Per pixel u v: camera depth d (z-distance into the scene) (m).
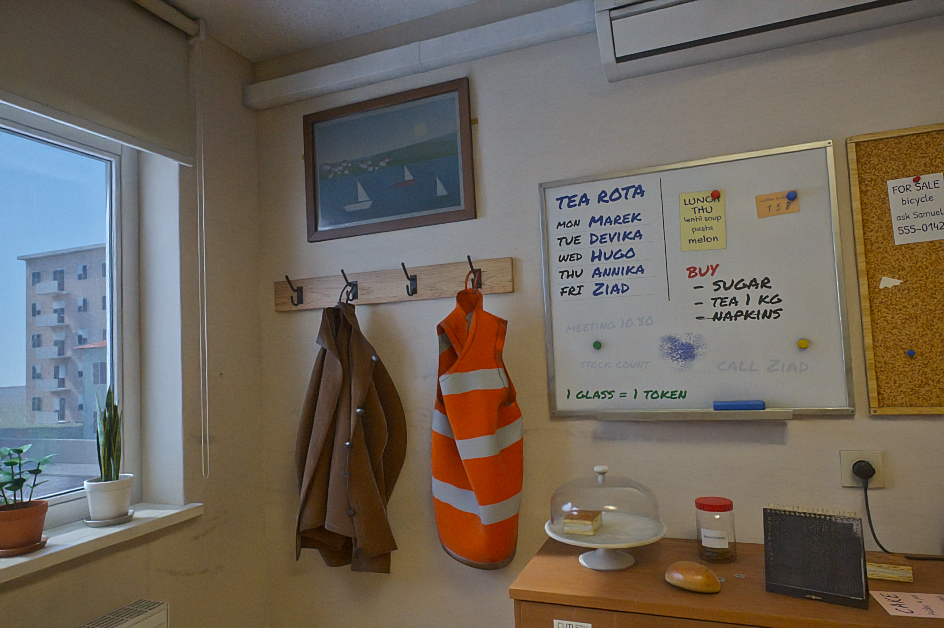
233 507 1.841
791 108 1.451
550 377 1.621
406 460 1.789
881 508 1.351
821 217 1.406
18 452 1.321
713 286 1.486
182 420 1.685
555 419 1.630
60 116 1.386
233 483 1.847
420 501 1.767
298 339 1.949
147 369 1.739
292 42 1.944
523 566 1.646
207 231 1.816
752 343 1.448
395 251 1.832
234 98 1.962
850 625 1.009
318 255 1.934
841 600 1.077
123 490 1.506
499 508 1.515
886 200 1.358
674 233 1.524
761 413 1.376
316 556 1.890
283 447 1.953
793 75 1.453
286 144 2.000
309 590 1.894
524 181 1.691
